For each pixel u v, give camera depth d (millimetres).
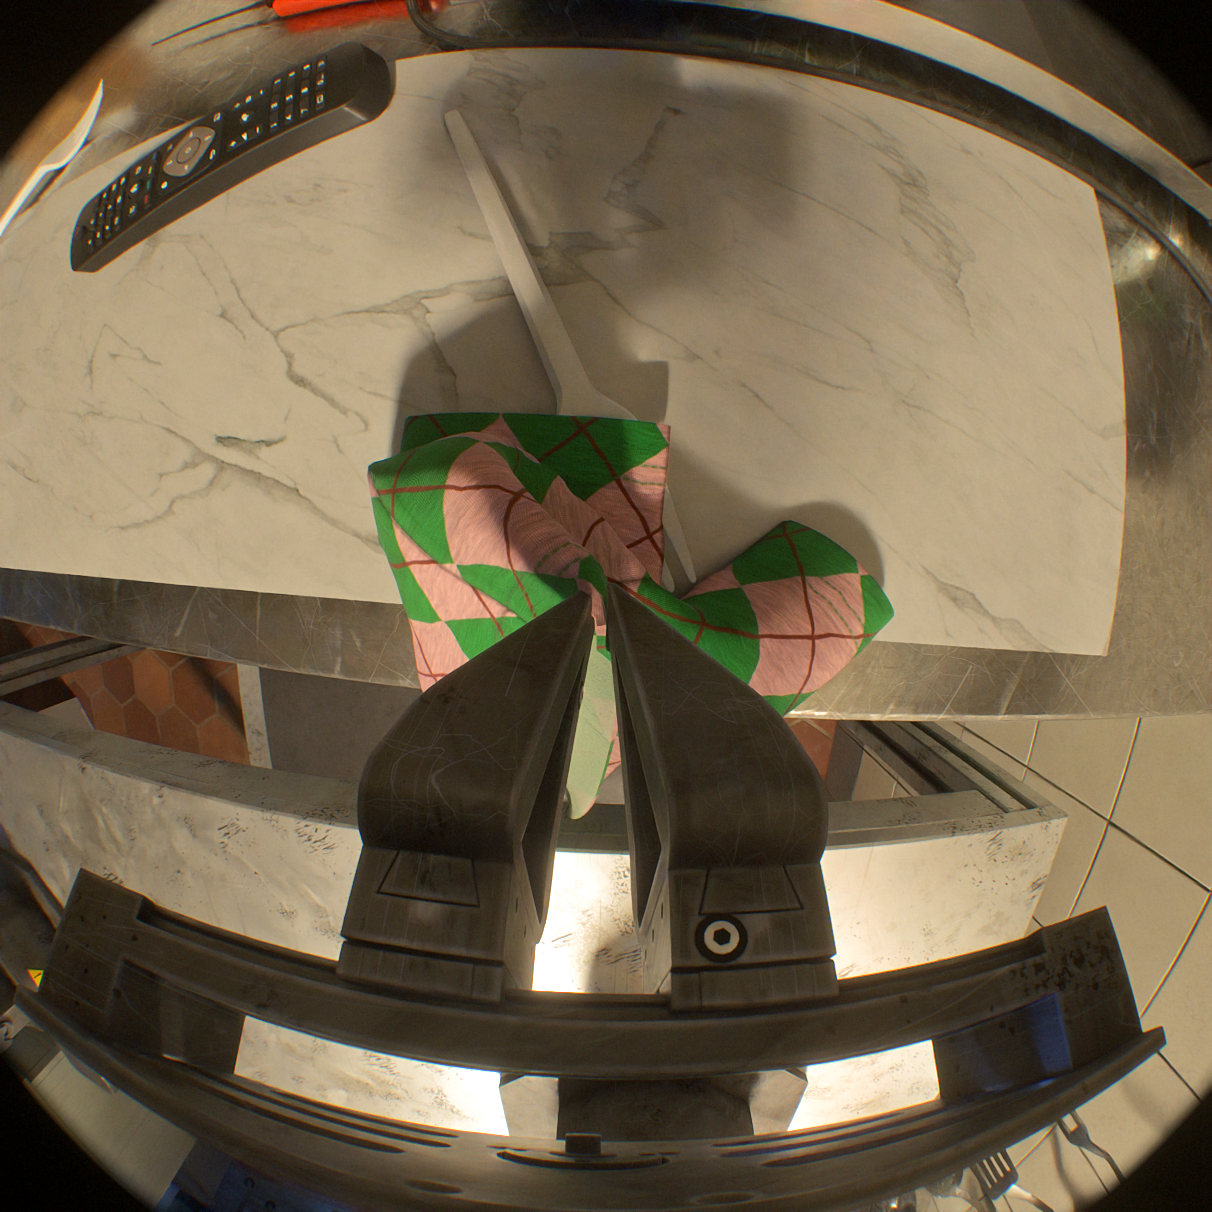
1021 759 538
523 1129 275
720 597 176
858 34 142
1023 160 165
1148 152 128
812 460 190
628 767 102
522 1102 269
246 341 182
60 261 170
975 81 159
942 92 162
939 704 204
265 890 255
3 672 393
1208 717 278
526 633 99
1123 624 199
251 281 178
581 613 110
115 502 192
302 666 203
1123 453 186
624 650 99
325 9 152
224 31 149
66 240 168
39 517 192
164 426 187
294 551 195
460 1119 286
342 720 883
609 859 248
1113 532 191
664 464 174
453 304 182
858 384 185
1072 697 204
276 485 191
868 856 248
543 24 160
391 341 184
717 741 70
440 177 173
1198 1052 165
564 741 104
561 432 176
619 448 174
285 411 187
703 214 176
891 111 165
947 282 178
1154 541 193
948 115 162
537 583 134
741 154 171
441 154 171
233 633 201
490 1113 283
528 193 175
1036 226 171
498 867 60
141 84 151
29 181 145
